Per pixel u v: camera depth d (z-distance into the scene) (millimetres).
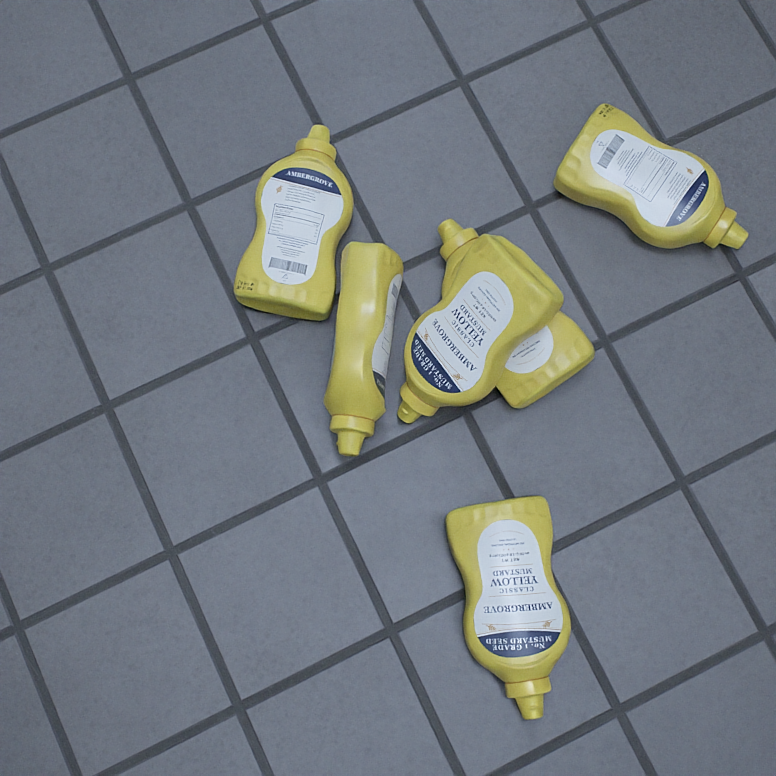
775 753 949
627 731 955
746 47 1102
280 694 960
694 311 1039
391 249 965
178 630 972
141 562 986
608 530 992
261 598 978
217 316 1037
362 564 987
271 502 999
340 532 993
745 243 1054
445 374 954
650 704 958
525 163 1073
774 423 1015
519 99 1088
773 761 948
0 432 1012
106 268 1048
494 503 941
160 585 981
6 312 1038
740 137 1080
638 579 982
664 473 1004
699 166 1019
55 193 1065
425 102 1088
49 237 1055
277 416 1016
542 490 1000
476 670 965
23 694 959
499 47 1101
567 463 1006
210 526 993
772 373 1025
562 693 960
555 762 947
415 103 1089
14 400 1019
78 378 1024
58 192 1065
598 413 1017
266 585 981
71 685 961
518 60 1098
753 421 1015
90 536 990
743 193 1066
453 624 973
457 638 971
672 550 988
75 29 1105
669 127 1082
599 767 946
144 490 1002
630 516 995
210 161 1073
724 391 1022
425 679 963
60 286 1044
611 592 980
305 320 1037
